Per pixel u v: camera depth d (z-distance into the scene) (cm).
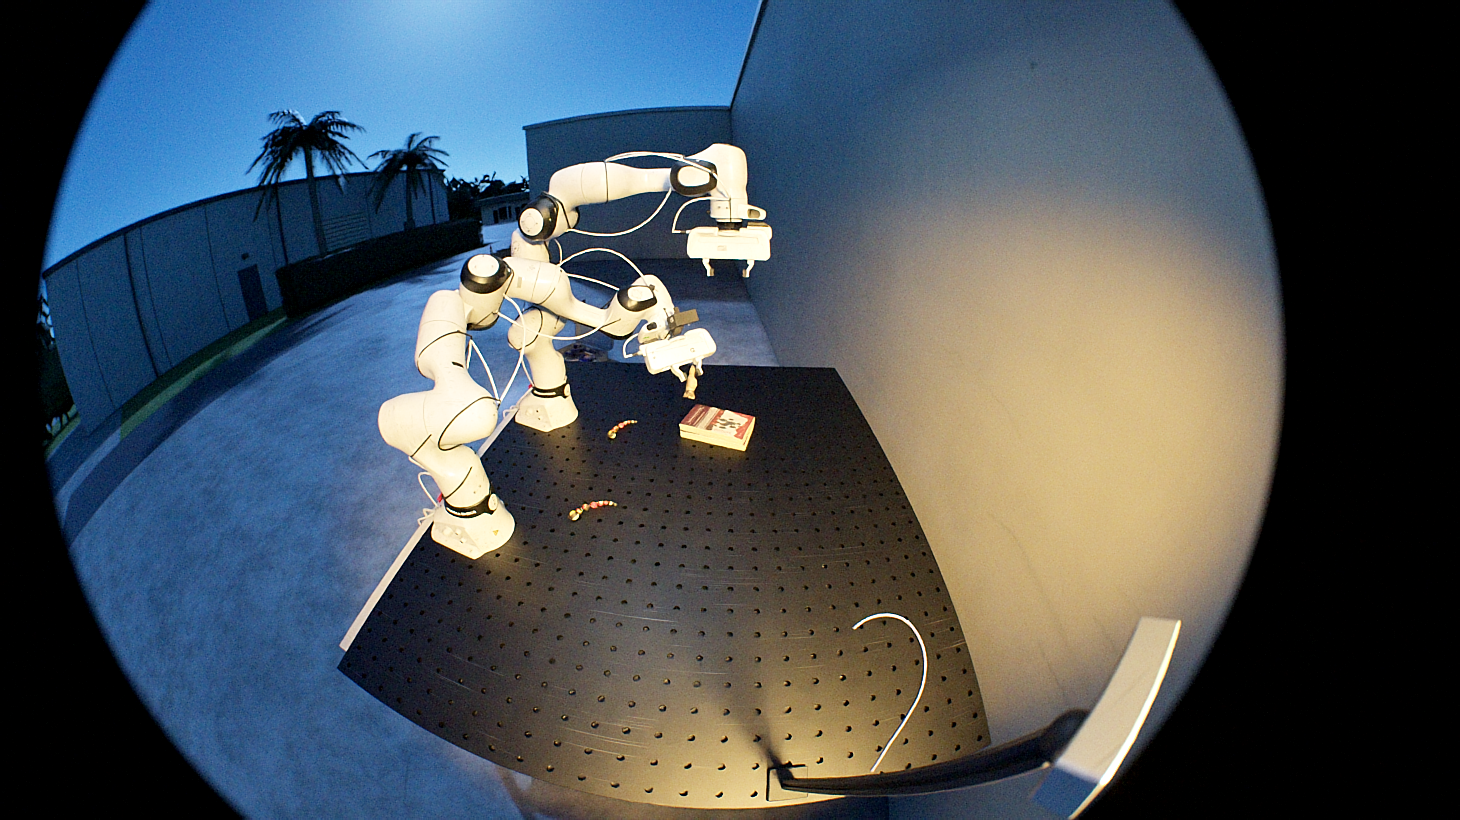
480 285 69.0
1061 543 29.1
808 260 210.5
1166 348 12.9
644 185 86.5
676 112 661.6
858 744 26.5
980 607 44.8
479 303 72.9
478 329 81.1
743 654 46.9
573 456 99.4
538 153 726.9
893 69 77.2
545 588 60.3
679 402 124.4
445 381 57.8
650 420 115.2
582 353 328.3
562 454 100.2
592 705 38.6
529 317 95.7
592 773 27.0
